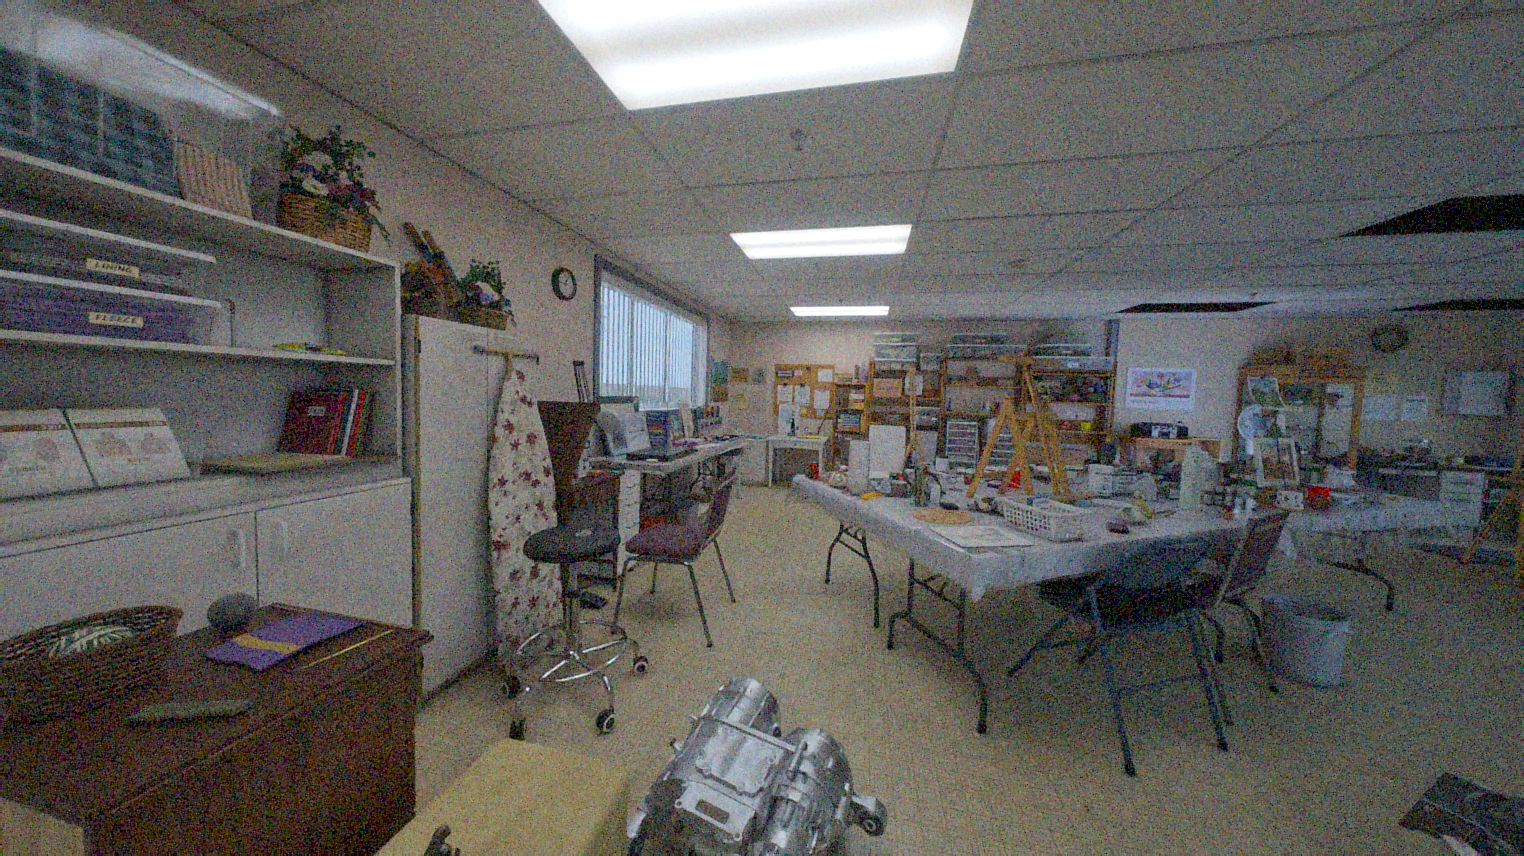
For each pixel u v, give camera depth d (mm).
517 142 1911
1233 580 1784
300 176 1547
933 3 1180
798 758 1192
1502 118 1557
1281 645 2060
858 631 2333
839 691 1852
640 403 4103
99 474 1019
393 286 1555
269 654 858
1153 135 1717
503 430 1866
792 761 1182
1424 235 2583
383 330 1573
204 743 654
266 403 1474
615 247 3278
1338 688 1981
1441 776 940
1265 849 1243
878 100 1571
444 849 644
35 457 955
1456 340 4682
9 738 652
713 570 3074
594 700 1752
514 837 824
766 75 1466
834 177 2124
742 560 3276
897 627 2387
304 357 1313
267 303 1465
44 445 973
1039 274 3617
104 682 743
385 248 1828
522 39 1344
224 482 1157
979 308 5016
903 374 6006
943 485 2699
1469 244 2706
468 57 1425
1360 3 1138
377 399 1593
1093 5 1166
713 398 5831
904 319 5853
